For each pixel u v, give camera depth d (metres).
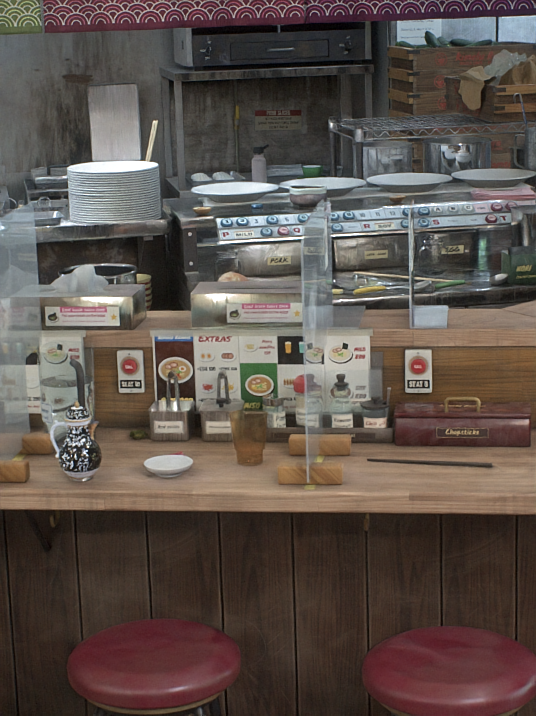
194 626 2.958
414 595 3.179
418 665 2.766
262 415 3.192
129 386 3.196
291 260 4.809
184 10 4.505
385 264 4.869
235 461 2.980
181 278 4.972
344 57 7.572
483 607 3.168
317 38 7.529
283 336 3.143
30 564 3.262
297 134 8.195
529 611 3.159
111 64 7.954
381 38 7.531
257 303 3.163
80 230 4.824
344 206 4.989
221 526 3.193
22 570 3.267
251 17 4.525
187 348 3.172
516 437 3.008
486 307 4.531
